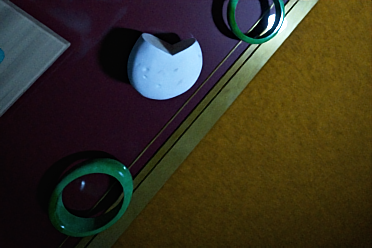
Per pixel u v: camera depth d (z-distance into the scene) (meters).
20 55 0.150
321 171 0.455
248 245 0.413
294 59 0.420
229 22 0.195
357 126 0.478
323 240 0.468
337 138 0.463
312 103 0.438
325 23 0.436
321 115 0.447
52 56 0.156
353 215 0.491
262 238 0.422
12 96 0.150
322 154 0.453
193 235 0.379
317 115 0.444
